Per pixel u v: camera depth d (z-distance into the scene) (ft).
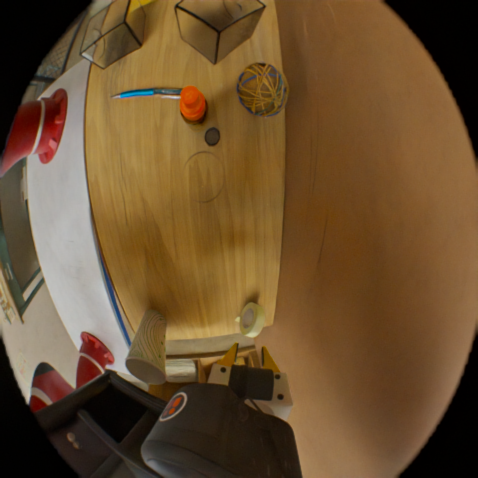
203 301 0.969
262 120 0.656
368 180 0.303
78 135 0.674
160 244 0.789
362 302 0.354
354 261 0.391
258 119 0.652
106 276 1.279
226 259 0.891
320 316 0.577
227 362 0.555
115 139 0.540
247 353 5.660
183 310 0.970
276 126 0.676
